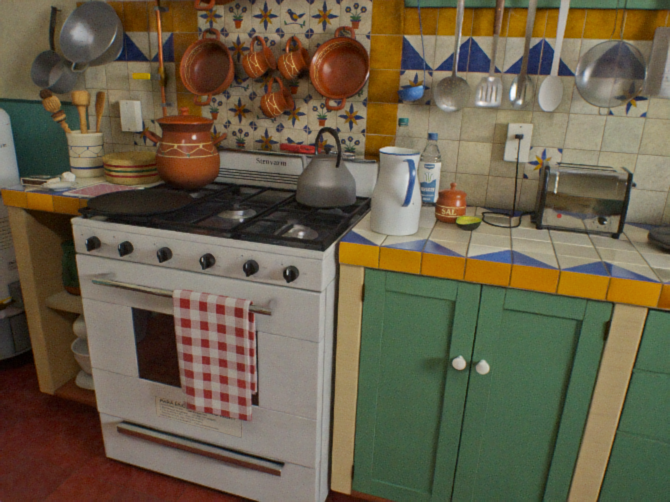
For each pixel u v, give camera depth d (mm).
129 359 1536
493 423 1349
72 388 1995
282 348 1354
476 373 1312
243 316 1275
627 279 1123
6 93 2150
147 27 1862
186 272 1375
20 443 1833
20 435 1873
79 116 1953
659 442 1223
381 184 1337
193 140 1651
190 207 1543
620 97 1431
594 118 1519
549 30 1485
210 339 1331
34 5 1979
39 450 1804
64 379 2022
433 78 1622
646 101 1465
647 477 1258
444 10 1553
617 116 1500
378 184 1348
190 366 1370
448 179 1704
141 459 1667
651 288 1112
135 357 1527
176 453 1608
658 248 1334
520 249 1285
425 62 1614
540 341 1243
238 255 1311
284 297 1304
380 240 1314
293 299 1297
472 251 1256
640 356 1175
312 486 1478
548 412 1293
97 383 1611
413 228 1360
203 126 1655
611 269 1169
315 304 1282
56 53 1949
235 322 1288
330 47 1648
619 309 1157
